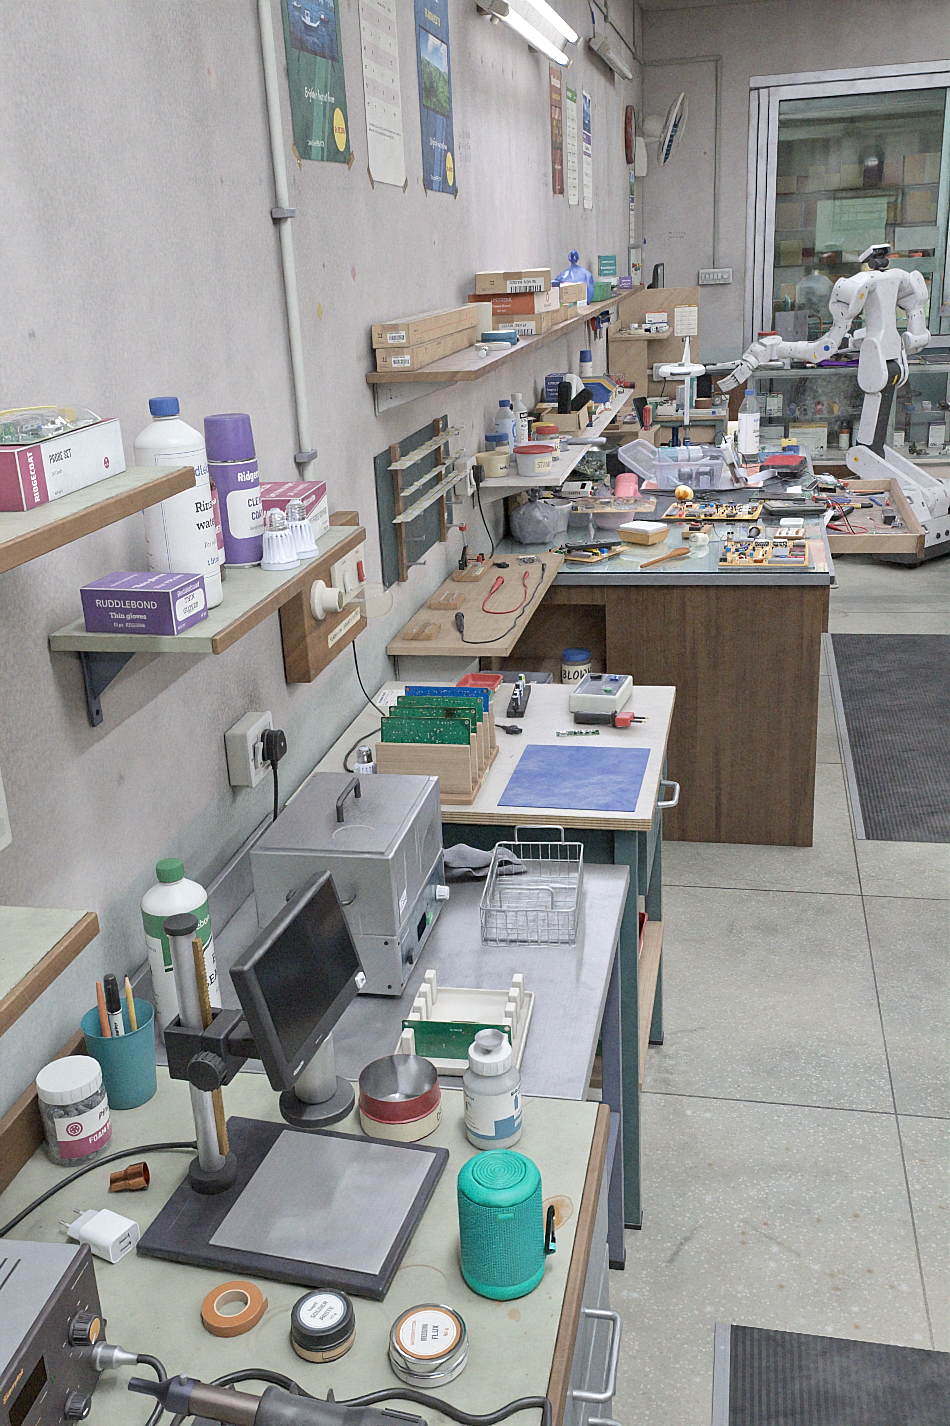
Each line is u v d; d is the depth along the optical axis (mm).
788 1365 2035
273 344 2096
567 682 3729
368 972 1679
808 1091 2668
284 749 1996
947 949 3159
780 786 3665
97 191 1534
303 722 2274
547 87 4675
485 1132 1361
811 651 3519
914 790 4037
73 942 1044
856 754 4335
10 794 1379
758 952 3185
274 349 2100
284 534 1674
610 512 4018
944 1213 2329
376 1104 1379
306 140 2225
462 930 1852
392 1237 1234
